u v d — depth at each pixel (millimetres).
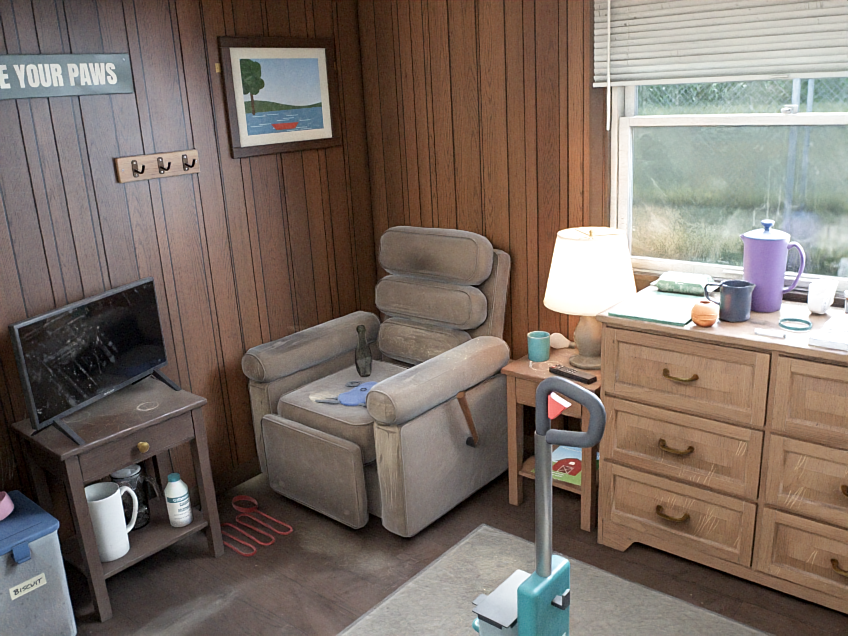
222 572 2521
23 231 2302
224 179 2843
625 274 2498
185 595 2408
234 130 2823
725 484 2189
